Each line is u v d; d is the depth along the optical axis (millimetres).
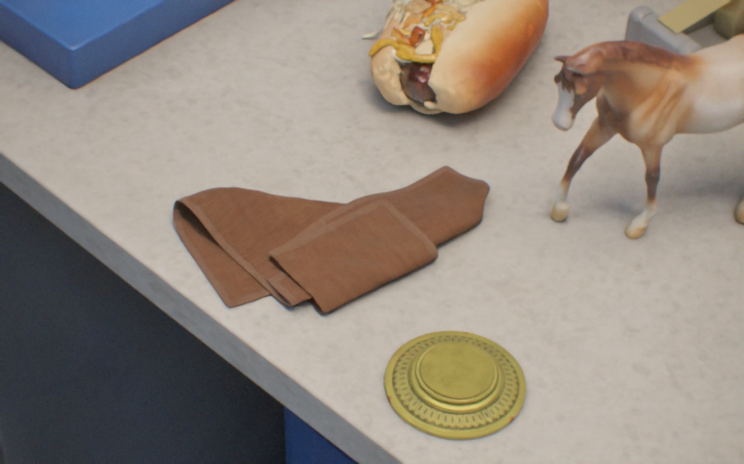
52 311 1389
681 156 1081
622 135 967
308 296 963
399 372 927
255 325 955
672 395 931
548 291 986
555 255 1008
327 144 1071
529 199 1043
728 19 1124
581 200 1045
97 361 1476
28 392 1423
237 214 1000
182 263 988
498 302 977
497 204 1038
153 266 985
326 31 1158
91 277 1405
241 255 990
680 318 975
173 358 1567
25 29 1102
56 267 1362
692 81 946
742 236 1028
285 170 1051
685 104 950
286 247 986
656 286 993
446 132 1086
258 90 1107
